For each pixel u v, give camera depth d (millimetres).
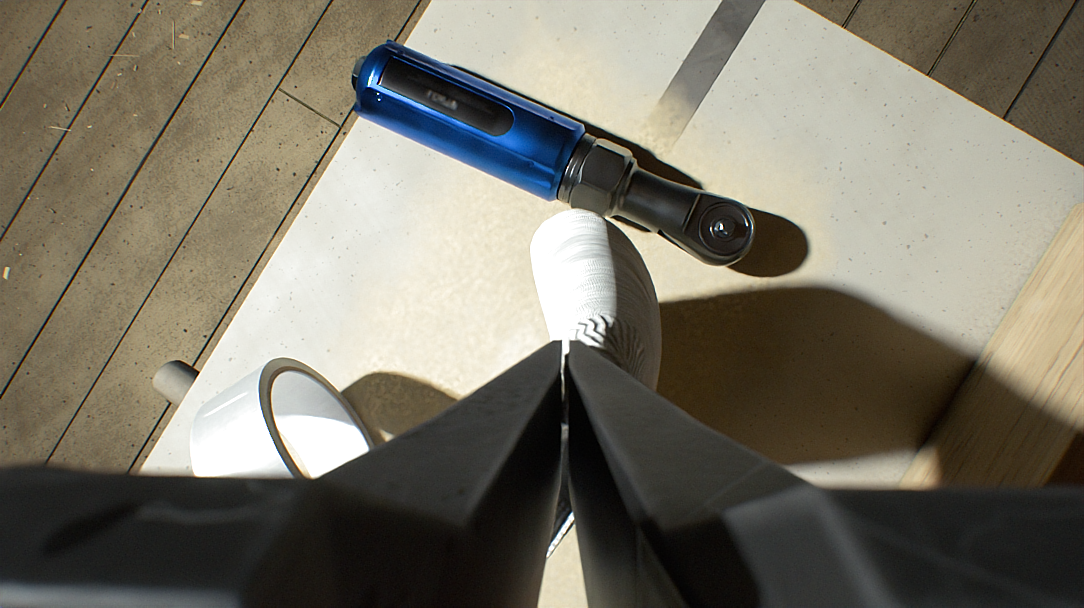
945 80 1205
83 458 1304
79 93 1331
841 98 335
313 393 329
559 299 170
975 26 1204
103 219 1317
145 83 1320
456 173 347
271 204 1293
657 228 312
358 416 347
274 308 353
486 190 346
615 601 58
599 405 67
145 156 1316
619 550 56
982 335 326
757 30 339
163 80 1318
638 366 126
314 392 329
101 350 1310
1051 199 326
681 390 335
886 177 332
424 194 349
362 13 1293
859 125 334
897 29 1215
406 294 347
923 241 330
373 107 314
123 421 1300
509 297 343
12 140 1339
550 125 301
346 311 350
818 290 333
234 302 1291
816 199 334
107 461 1300
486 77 349
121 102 1323
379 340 347
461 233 346
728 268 335
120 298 1310
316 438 339
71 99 1332
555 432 80
